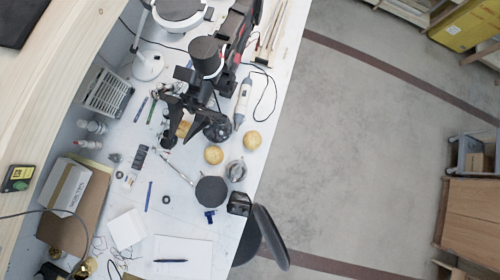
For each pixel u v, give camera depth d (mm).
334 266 1402
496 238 1017
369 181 1532
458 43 1715
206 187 517
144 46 643
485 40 1540
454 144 1648
